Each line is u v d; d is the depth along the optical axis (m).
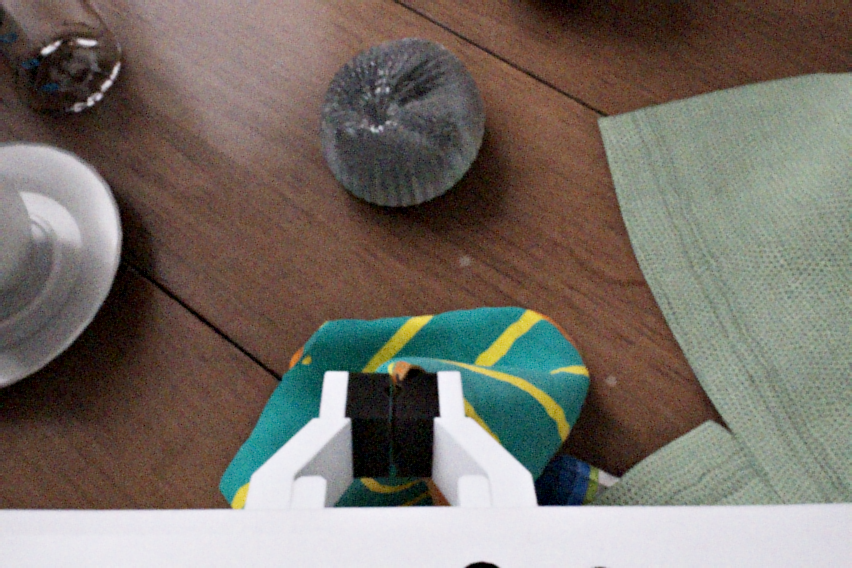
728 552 0.120
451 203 0.324
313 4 0.372
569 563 0.117
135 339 0.312
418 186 0.303
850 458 0.257
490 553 0.118
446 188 0.312
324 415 0.156
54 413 0.303
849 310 0.280
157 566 0.115
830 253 0.287
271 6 0.374
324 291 0.313
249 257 0.322
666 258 0.303
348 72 0.312
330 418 0.156
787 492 0.250
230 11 0.375
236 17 0.373
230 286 0.318
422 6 0.366
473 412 0.197
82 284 0.307
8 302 0.313
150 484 0.289
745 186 0.312
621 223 0.314
